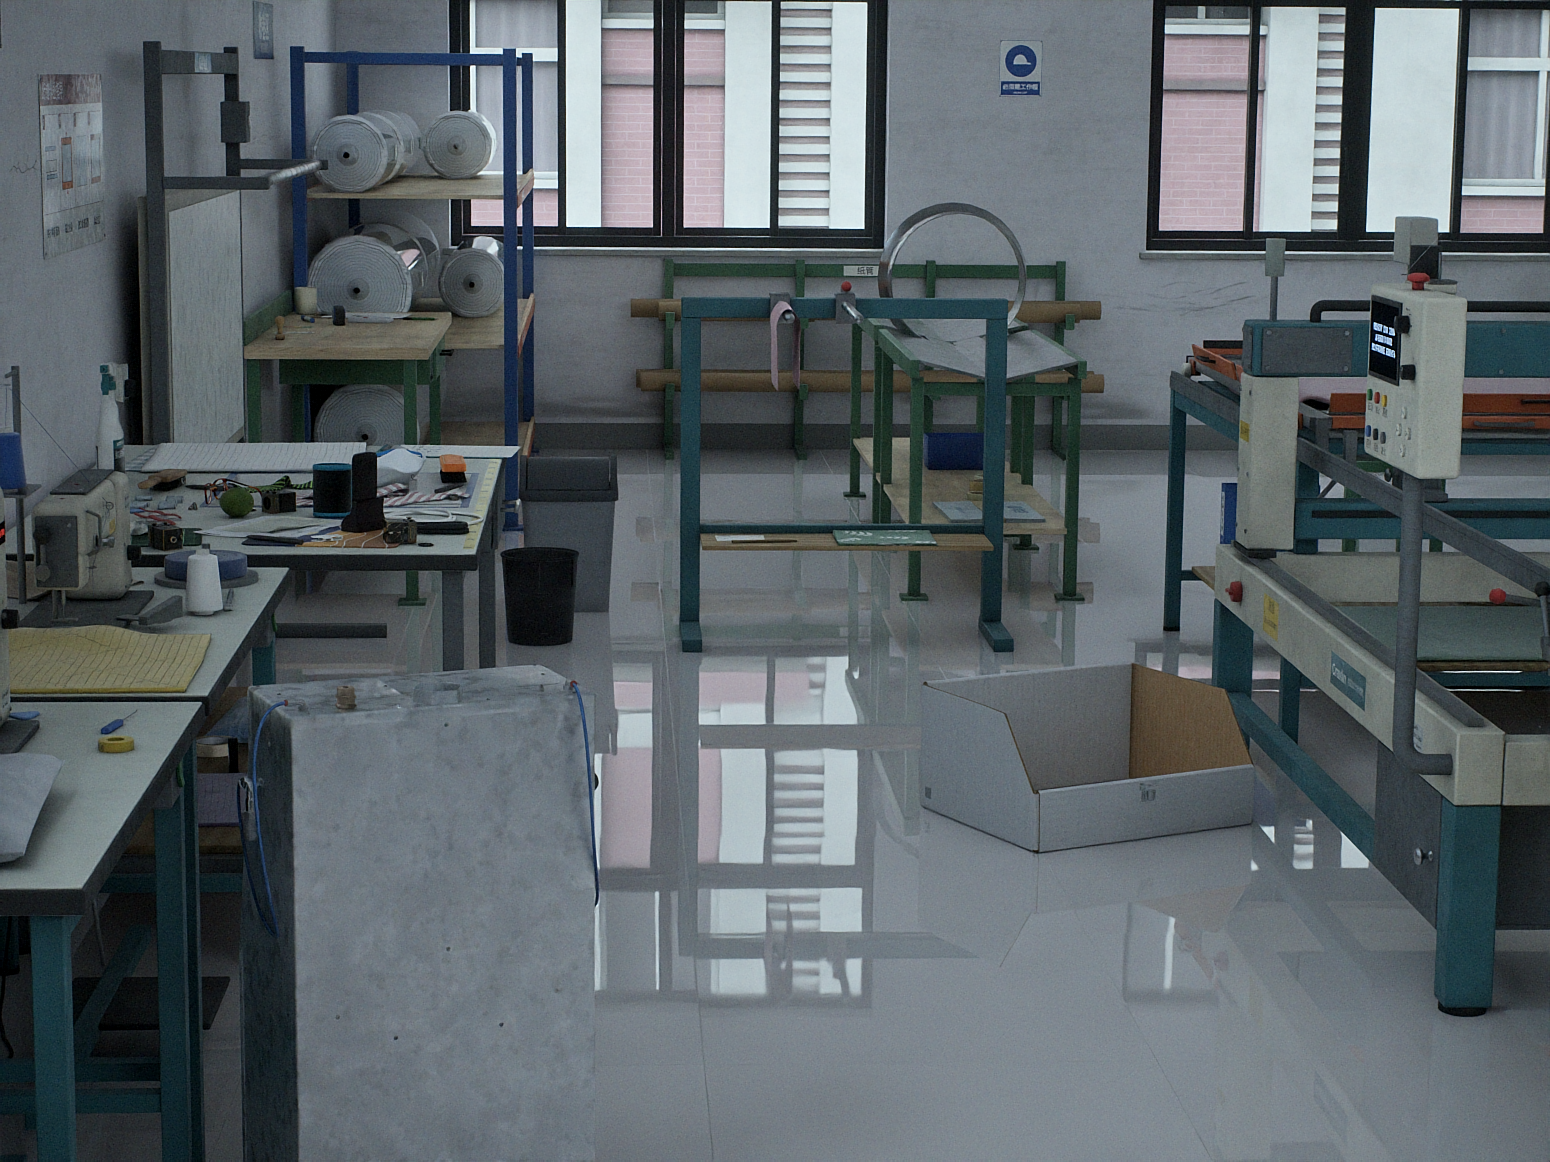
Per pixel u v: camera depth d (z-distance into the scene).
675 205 13.972
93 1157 4.813
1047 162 13.847
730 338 13.901
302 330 10.266
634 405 13.928
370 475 6.044
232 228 8.803
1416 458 5.313
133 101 7.826
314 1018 4.251
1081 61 13.781
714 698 8.396
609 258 13.812
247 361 9.675
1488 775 5.532
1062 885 6.487
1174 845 6.834
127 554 5.315
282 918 4.273
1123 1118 5.038
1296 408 7.337
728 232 14.005
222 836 6.005
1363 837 6.284
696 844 6.803
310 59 11.134
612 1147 4.879
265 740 4.302
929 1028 5.504
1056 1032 5.488
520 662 8.882
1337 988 5.770
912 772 7.526
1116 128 13.838
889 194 13.832
